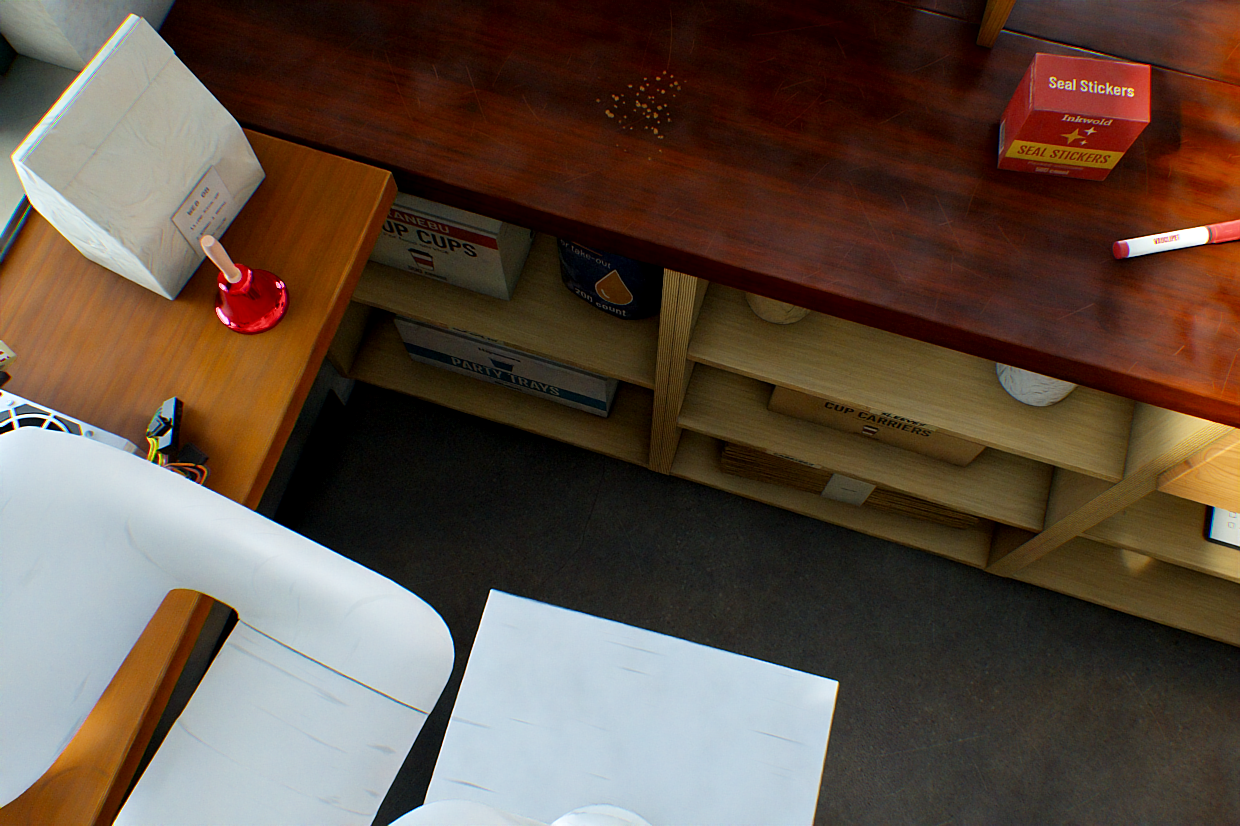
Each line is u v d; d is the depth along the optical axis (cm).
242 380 98.5
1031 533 161.2
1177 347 105.0
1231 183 111.2
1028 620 188.2
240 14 115.4
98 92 86.4
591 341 151.7
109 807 87.7
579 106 112.7
